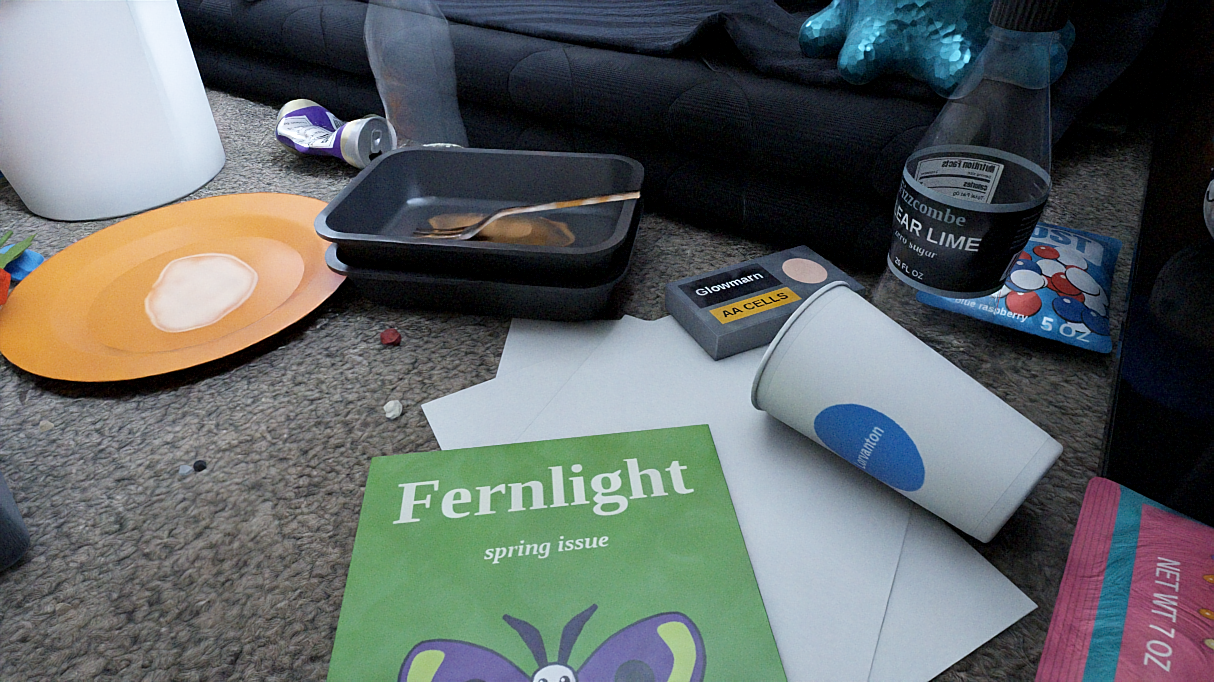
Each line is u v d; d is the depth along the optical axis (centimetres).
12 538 35.4
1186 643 23.2
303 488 39.8
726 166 56.8
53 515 38.8
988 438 32.4
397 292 50.8
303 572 35.5
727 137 53.2
